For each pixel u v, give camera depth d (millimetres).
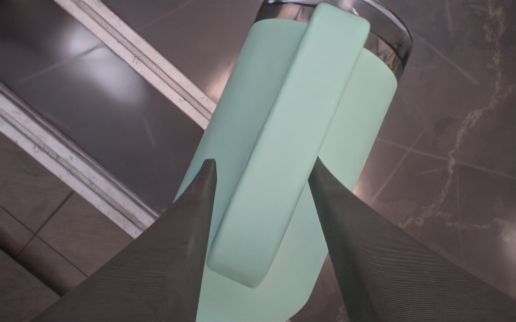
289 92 103
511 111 438
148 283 62
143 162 414
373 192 435
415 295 58
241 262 100
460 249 448
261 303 140
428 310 54
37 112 402
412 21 422
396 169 435
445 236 446
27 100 400
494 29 429
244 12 408
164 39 405
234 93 155
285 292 143
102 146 410
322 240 151
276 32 150
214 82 412
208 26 407
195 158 162
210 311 142
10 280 967
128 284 62
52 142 376
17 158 1118
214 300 140
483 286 59
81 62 401
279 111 103
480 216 447
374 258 67
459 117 435
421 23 423
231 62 412
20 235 1137
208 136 159
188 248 73
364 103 147
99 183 383
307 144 101
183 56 408
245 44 166
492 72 433
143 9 401
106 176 401
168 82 384
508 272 455
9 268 998
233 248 99
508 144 442
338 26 106
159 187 418
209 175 108
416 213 441
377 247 70
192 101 388
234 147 145
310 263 149
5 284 945
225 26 408
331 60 105
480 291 58
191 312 69
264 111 143
